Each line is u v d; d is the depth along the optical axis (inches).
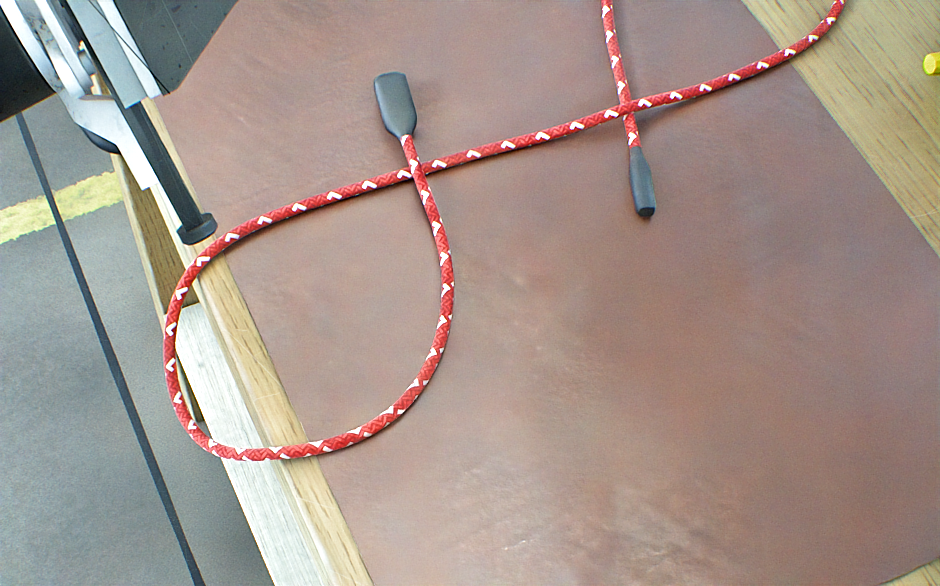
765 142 23.98
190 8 16.04
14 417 60.75
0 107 15.86
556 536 20.46
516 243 23.02
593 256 22.87
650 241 22.99
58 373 61.80
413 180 23.70
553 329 22.19
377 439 21.30
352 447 21.24
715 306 22.35
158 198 24.51
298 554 47.93
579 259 22.84
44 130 68.68
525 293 22.54
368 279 22.72
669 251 22.89
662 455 21.07
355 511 20.72
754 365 21.81
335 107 24.52
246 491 49.13
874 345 21.95
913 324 22.13
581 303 22.42
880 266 22.68
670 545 20.36
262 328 22.30
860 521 20.48
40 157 67.84
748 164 23.75
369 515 20.68
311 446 21.01
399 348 22.07
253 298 22.59
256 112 24.50
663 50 25.06
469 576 20.18
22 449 59.98
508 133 24.16
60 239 65.38
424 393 21.67
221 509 58.42
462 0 25.74
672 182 23.58
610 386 21.67
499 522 20.59
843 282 22.54
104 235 65.44
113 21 15.94
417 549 20.40
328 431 21.38
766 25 25.40
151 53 16.15
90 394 61.24
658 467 20.98
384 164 23.88
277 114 24.47
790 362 21.82
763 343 22.00
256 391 21.80
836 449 21.07
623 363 21.87
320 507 20.81
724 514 20.58
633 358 21.91
